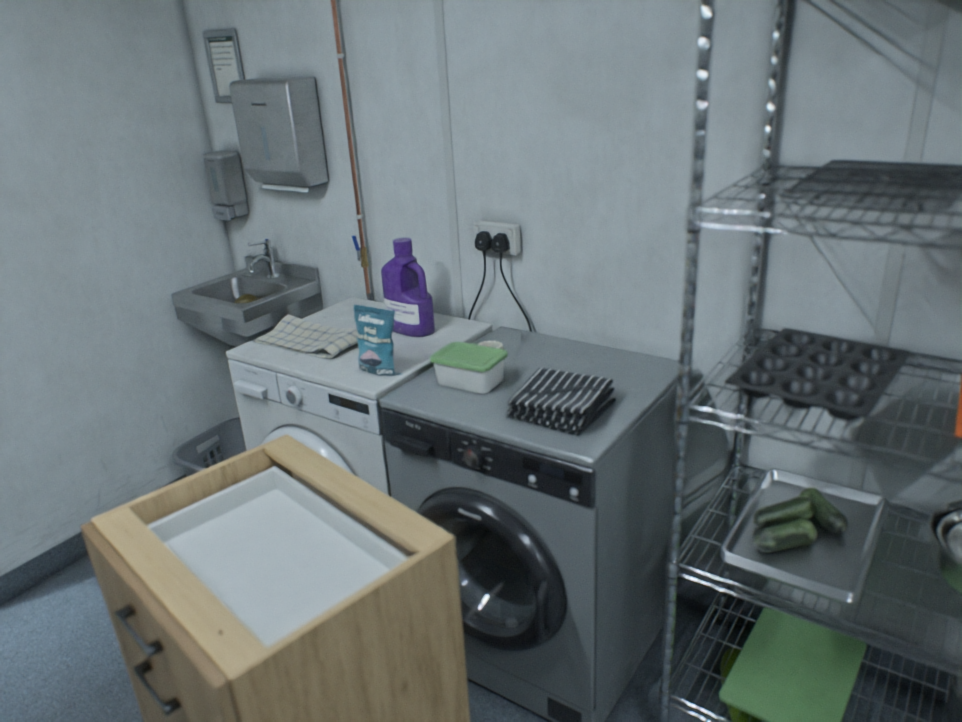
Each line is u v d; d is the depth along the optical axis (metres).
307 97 2.404
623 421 1.701
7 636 2.376
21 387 2.441
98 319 2.613
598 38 1.849
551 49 1.929
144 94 2.599
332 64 2.364
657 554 2.054
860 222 1.211
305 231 2.720
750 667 1.884
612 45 1.836
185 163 2.778
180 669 1.235
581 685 1.832
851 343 1.664
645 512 1.898
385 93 2.286
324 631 1.218
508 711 2.007
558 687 1.884
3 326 2.361
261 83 2.392
